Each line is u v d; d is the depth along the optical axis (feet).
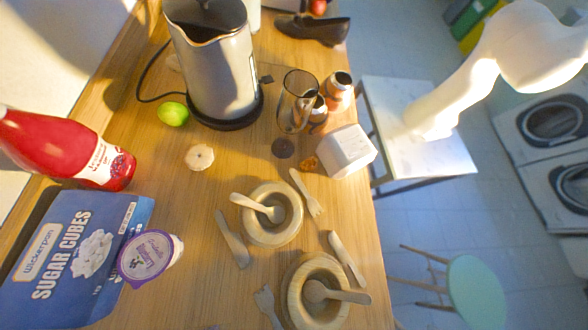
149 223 1.073
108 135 1.215
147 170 1.183
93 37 1.150
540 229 5.528
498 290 2.921
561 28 1.244
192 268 1.033
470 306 2.725
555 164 5.433
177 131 1.327
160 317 0.927
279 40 1.964
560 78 1.231
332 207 1.354
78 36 1.060
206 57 0.901
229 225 1.159
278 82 1.724
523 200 5.856
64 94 1.009
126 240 0.907
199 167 1.217
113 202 0.932
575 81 5.183
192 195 1.182
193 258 1.052
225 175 1.277
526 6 1.395
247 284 1.059
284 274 1.119
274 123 1.534
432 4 10.454
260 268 1.104
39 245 0.811
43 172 0.727
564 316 4.570
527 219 5.574
